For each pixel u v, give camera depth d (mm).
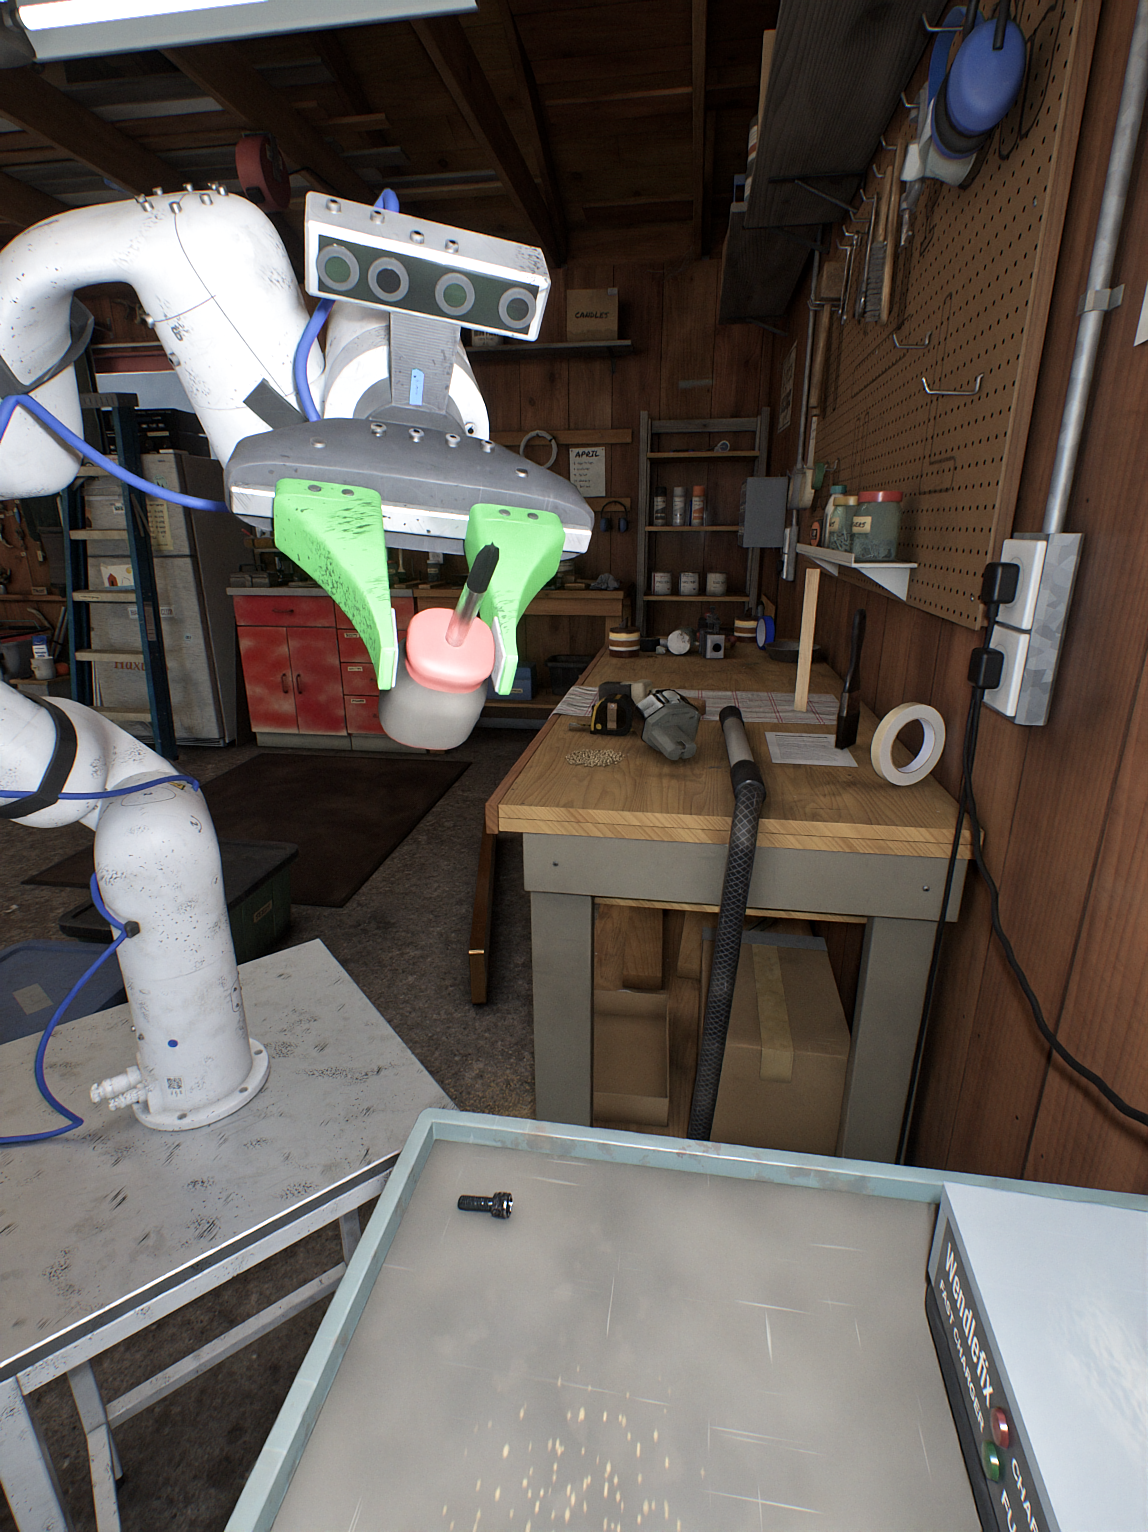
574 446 4138
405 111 3246
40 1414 1083
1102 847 635
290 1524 217
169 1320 1210
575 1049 1116
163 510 3876
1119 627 623
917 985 993
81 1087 741
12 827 3202
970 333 929
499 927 2385
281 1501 224
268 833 3111
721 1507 221
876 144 1596
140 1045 688
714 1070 995
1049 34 745
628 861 965
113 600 3839
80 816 603
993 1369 207
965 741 790
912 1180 319
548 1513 219
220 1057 703
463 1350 263
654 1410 245
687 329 3873
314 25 1815
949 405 995
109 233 326
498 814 974
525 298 284
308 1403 240
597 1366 258
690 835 938
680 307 3848
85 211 339
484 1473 229
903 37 1245
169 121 2803
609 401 4039
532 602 3813
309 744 4313
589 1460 232
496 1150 347
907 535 1165
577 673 4200
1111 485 645
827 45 1264
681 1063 1443
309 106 2713
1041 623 709
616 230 3912
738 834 890
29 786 569
